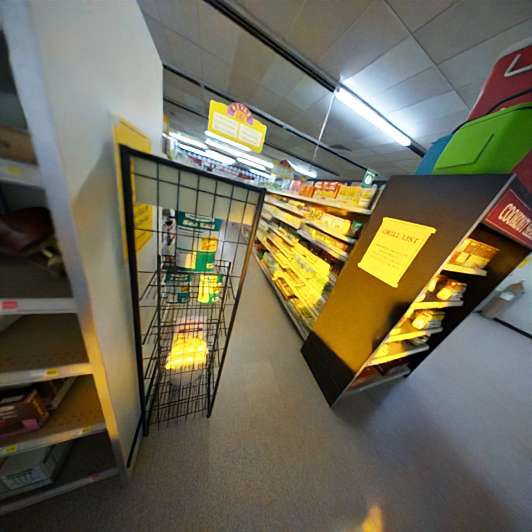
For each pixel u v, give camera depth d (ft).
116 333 1.585
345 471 3.428
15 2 0.575
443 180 2.783
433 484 3.611
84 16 0.836
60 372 1.606
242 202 1.733
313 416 4.179
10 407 1.640
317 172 32.984
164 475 2.797
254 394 4.274
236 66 10.246
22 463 1.992
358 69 8.028
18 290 1.341
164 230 5.831
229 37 8.354
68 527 2.224
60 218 0.874
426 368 6.853
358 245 4.161
